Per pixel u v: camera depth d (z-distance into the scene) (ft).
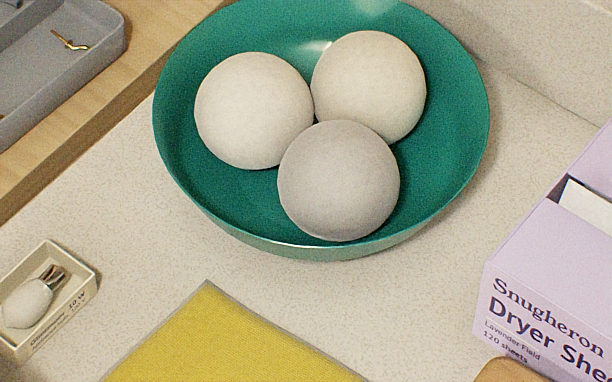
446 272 3.022
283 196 2.944
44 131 3.266
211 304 2.970
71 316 2.949
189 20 3.456
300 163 2.897
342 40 3.072
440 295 2.990
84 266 2.947
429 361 2.903
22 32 3.399
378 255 3.045
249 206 3.086
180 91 3.121
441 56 3.157
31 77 3.338
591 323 2.668
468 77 3.094
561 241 2.769
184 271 3.020
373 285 3.003
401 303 2.979
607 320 2.672
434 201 3.036
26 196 3.242
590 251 2.757
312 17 3.242
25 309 2.884
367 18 3.226
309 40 3.266
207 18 3.149
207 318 2.951
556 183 2.846
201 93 3.033
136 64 3.378
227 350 2.910
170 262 3.032
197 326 2.940
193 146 3.118
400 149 3.180
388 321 2.955
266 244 2.861
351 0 3.215
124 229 3.078
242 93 2.966
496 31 3.244
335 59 3.040
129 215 3.099
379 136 2.955
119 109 3.368
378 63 3.011
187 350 2.909
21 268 2.962
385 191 2.907
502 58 3.290
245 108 2.962
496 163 3.181
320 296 2.987
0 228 3.084
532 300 2.724
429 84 3.196
